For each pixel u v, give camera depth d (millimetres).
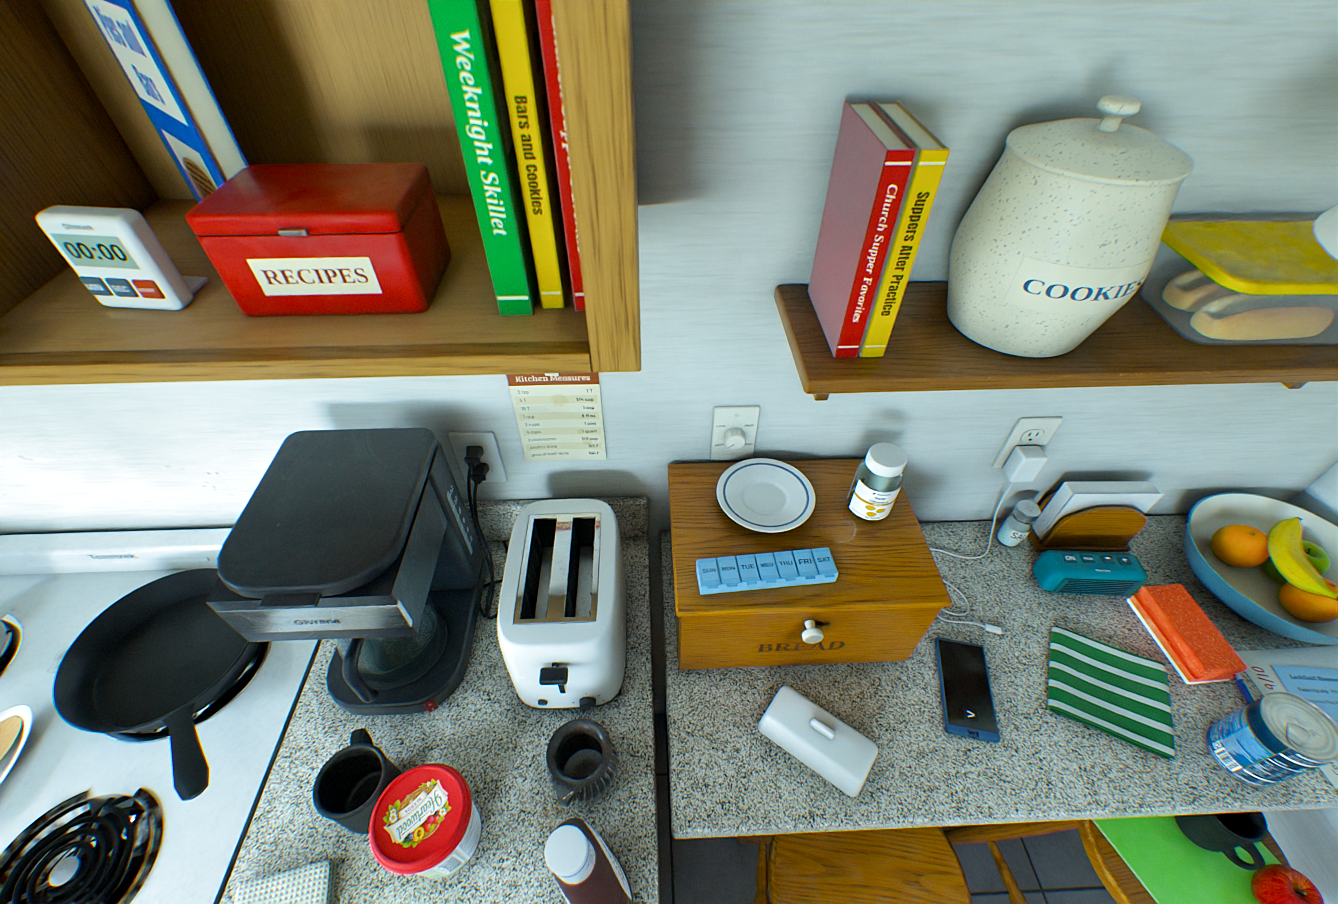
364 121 592
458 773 719
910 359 638
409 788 702
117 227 430
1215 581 961
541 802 792
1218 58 588
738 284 748
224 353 443
